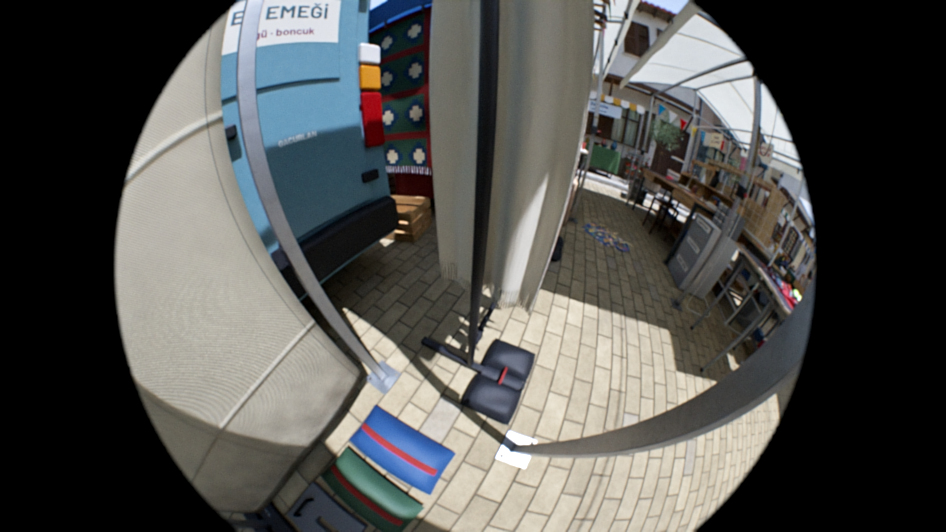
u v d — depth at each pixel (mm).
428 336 906
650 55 548
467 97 294
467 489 398
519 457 483
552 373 749
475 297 472
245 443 153
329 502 250
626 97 3188
